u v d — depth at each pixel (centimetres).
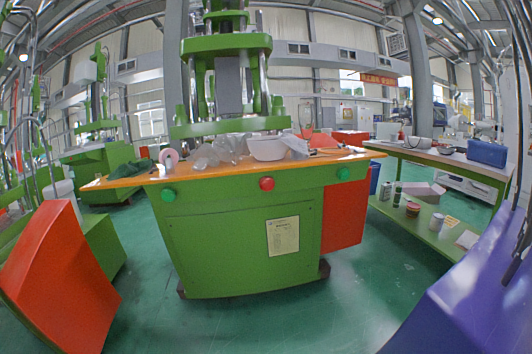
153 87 729.4
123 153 234.8
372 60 430.3
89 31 469.6
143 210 215.6
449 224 97.1
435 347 8.9
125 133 709.0
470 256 16.2
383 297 78.8
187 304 85.3
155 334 59.6
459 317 8.2
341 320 71.4
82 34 437.4
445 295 12.7
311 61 420.3
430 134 311.0
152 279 101.4
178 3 173.0
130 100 716.6
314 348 58.1
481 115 378.8
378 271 100.0
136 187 263.8
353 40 847.3
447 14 214.5
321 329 68.4
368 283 92.3
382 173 307.5
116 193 207.6
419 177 264.1
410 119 473.3
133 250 130.9
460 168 66.3
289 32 784.2
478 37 463.5
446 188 190.8
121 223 177.0
